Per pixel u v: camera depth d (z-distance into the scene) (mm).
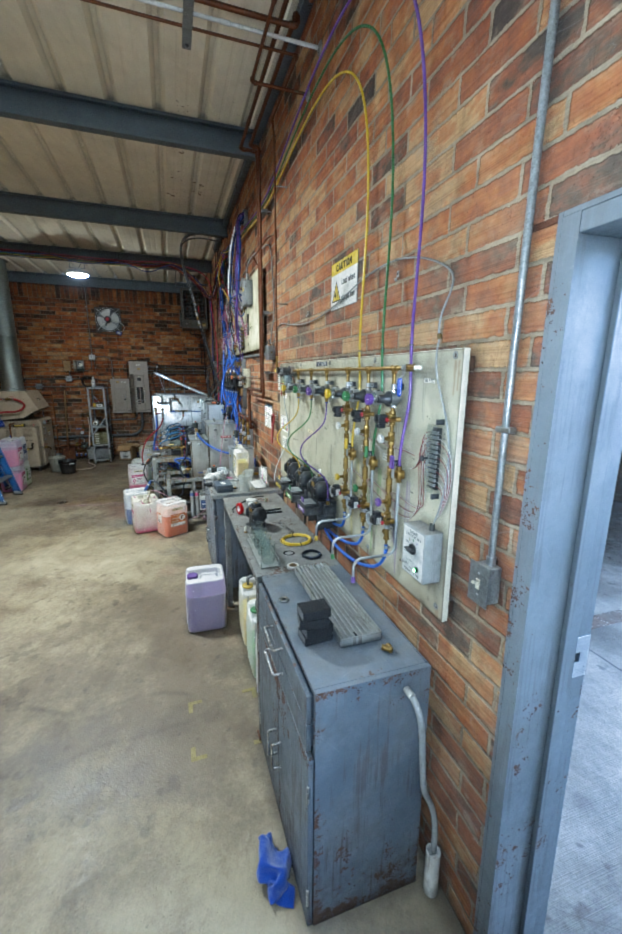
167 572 3659
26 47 2390
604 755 1936
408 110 1333
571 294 831
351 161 1738
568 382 876
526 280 929
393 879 1414
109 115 2902
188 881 1451
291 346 2745
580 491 955
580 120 803
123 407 8580
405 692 1241
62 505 5492
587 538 975
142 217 4744
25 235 5622
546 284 892
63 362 8112
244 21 2193
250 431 4249
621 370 897
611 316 873
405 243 1392
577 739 2018
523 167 931
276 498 2954
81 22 2215
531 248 922
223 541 3122
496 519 1048
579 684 1102
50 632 2816
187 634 2794
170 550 4112
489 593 1067
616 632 2852
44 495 5934
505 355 1010
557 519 950
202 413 6142
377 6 1474
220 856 1524
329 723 1189
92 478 6897
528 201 897
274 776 1715
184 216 4865
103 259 6276
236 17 2170
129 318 8378
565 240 832
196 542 4309
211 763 1878
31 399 7190
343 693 1183
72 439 8482
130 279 8174
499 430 1011
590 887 1446
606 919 1365
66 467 7145
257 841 1571
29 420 7295
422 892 1424
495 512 1046
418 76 1274
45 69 2560
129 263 6361
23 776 1823
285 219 2693
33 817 1658
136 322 8432
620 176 740
